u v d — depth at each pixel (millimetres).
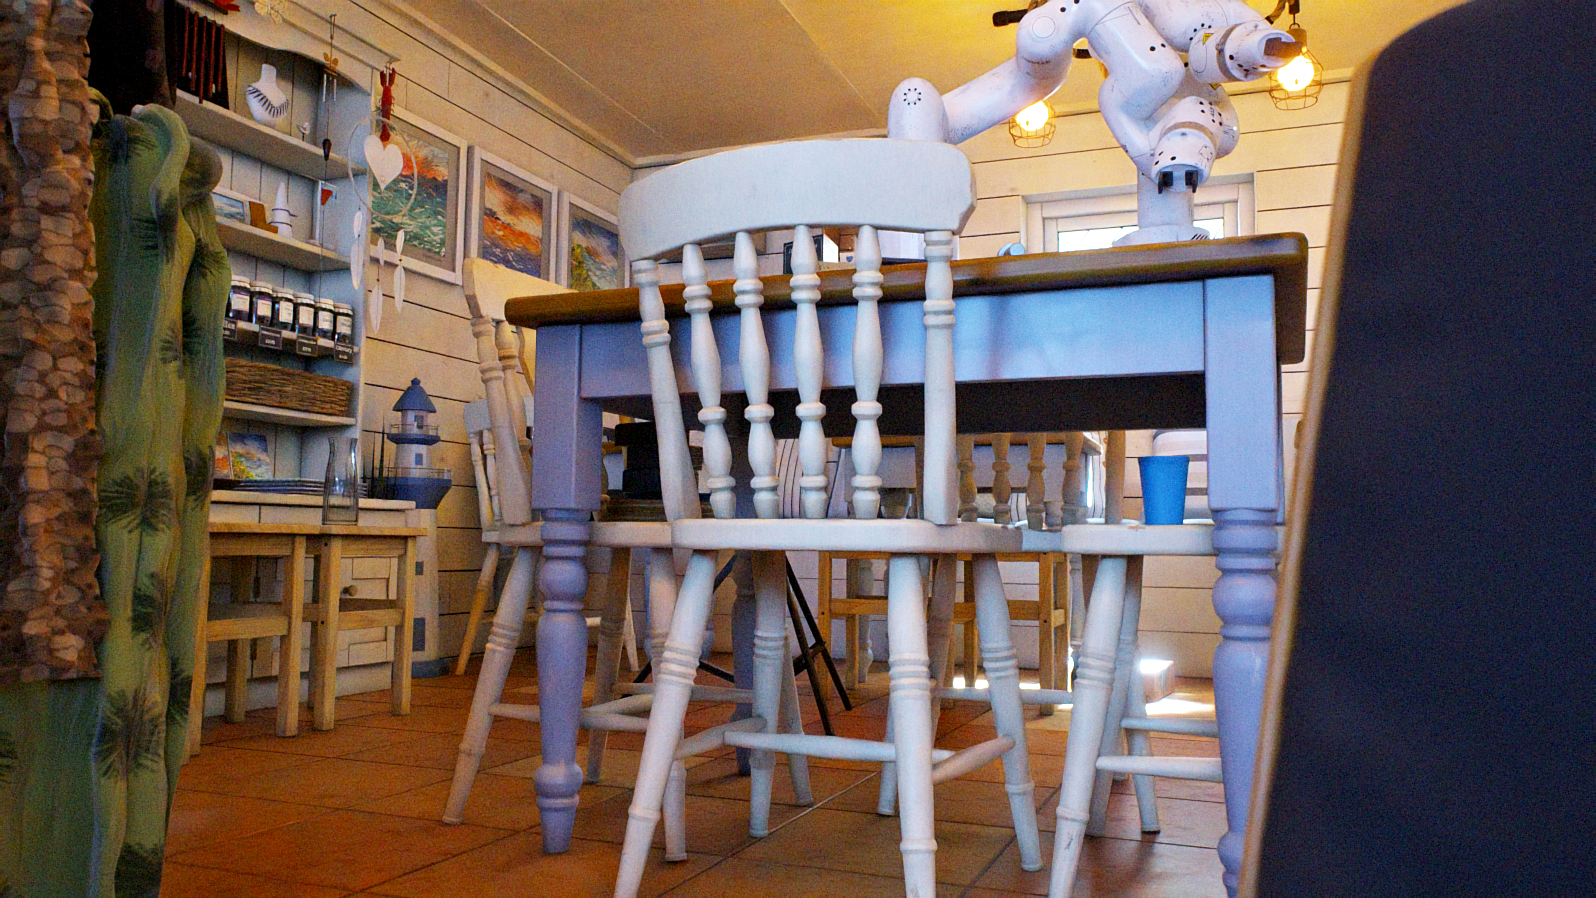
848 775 2183
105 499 855
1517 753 97
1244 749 1270
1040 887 1480
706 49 4270
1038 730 2749
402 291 3578
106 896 821
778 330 1529
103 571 851
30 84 813
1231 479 1291
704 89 4622
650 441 1898
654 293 1437
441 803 1907
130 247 904
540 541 1731
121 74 968
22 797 829
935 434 1309
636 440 1914
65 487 819
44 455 809
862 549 1299
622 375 1616
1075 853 1382
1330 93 4336
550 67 4455
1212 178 4495
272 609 2565
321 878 1478
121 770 840
